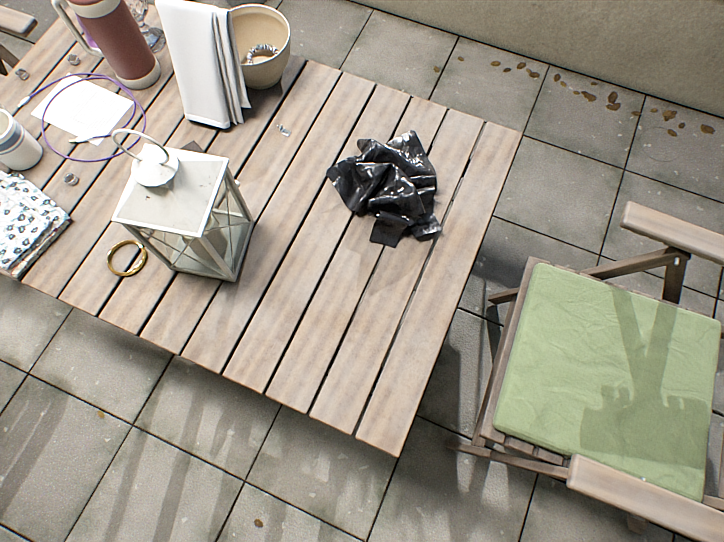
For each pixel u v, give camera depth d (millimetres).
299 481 1422
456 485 1415
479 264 1667
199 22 833
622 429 1022
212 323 856
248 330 851
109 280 887
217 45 862
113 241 915
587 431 1021
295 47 2027
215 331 851
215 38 853
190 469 1437
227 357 835
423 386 814
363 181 913
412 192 868
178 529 1380
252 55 1066
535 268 1164
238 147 991
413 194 867
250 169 971
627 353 1080
